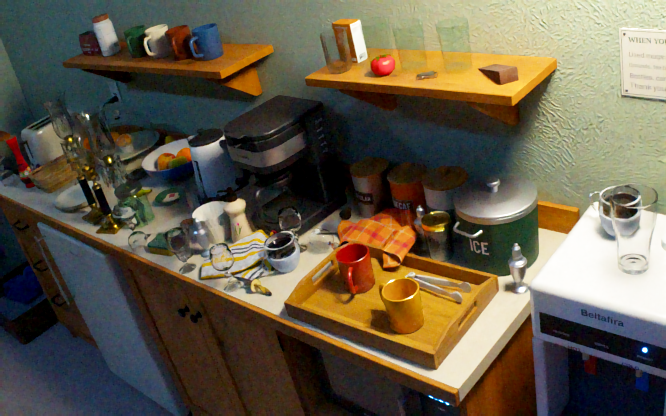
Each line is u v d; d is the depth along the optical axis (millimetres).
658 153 1410
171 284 2018
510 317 1449
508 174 1636
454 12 1578
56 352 3239
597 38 1373
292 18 1947
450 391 1306
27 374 3129
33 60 3325
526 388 1601
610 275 1264
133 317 2354
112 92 2898
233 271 1819
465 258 1641
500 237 1518
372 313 1554
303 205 1995
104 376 3001
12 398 2990
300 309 1575
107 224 2237
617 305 1192
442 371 1357
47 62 3219
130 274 2214
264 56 2044
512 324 1439
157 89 2646
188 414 2648
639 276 1241
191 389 2431
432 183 1708
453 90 1419
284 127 1801
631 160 1462
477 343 1404
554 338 1328
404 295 1507
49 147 2830
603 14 1337
